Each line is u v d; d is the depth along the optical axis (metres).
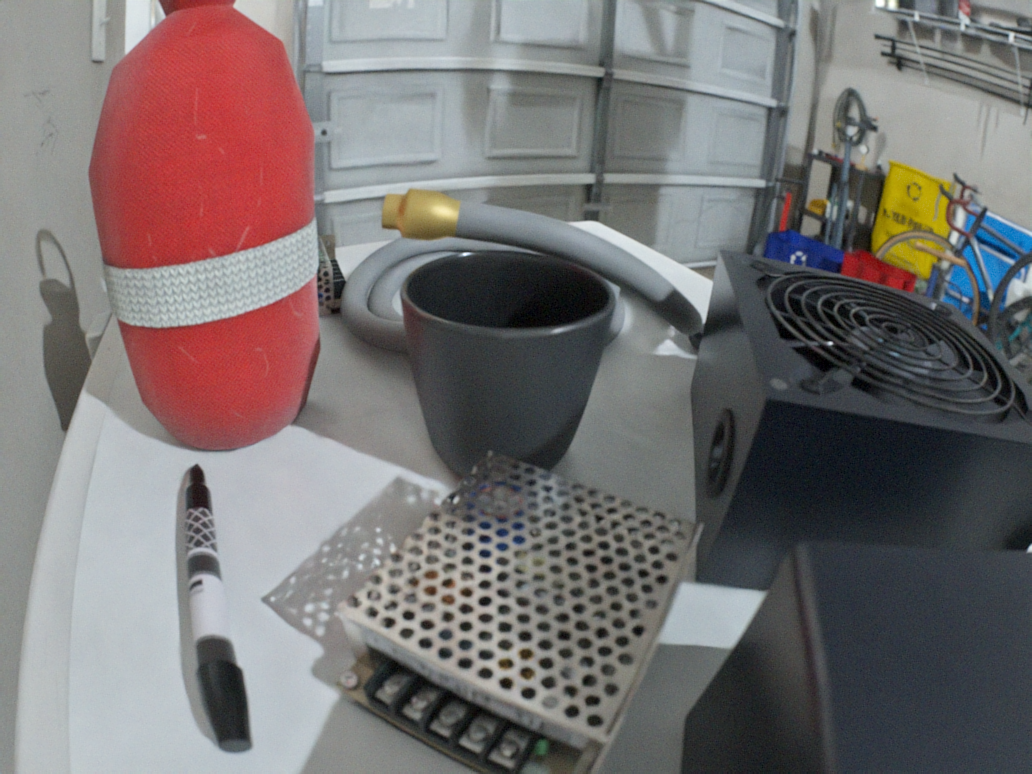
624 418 0.294
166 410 0.215
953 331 0.227
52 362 0.404
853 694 0.068
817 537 0.173
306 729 0.135
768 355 0.177
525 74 2.219
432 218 0.239
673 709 0.150
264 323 0.216
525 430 0.213
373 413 0.285
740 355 0.198
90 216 0.559
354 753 0.131
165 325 0.191
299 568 0.193
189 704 0.132
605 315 0.203
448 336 0.191
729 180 2.985
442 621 0.155
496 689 0.122
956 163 2.252
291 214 0.215
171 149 0.163
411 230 0.242
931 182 2.273
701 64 2.570
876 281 2.194
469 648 0.146
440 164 2.266
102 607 0.155
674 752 0.136
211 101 0.165
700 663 0.165
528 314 0.266
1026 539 0.151
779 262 0.272
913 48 2.237
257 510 0.216
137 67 0.151
